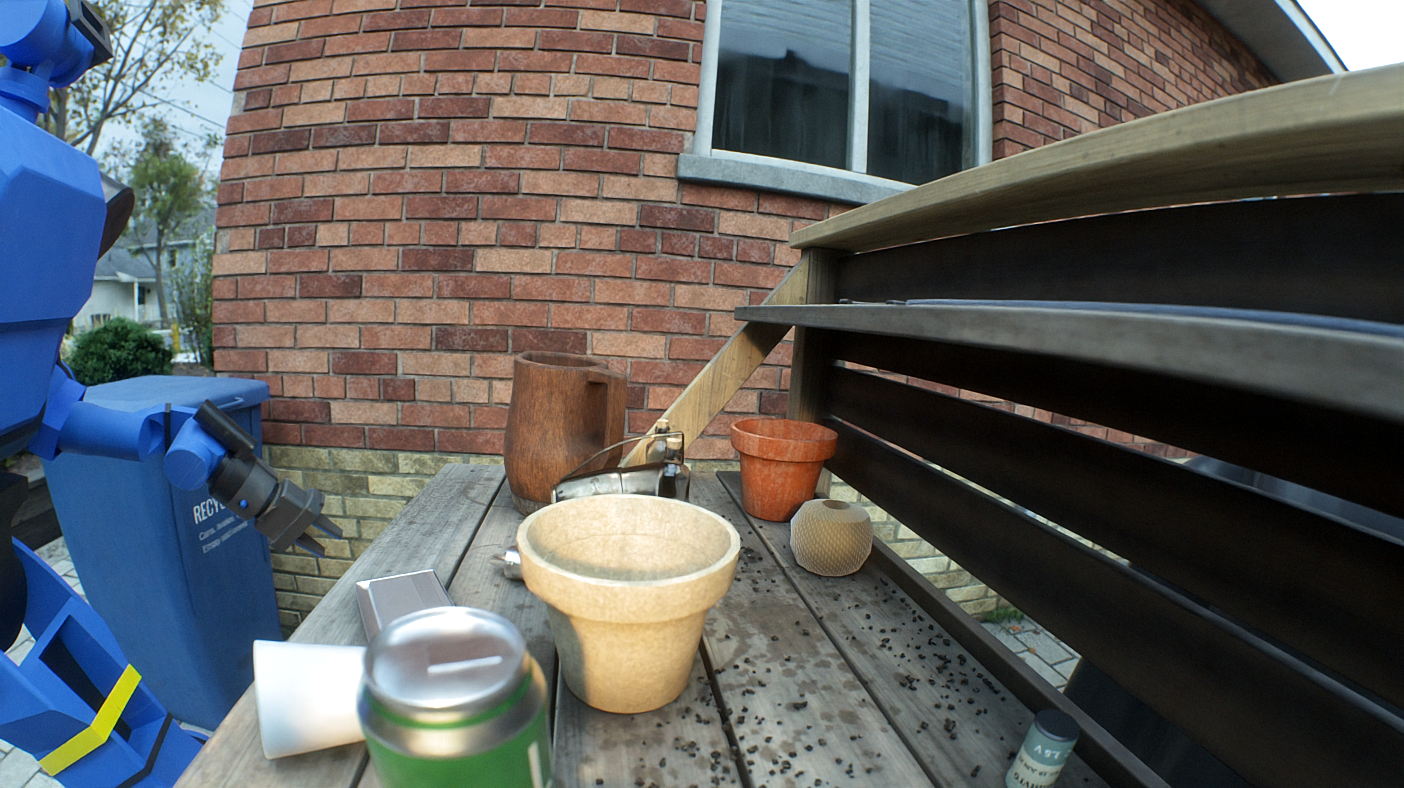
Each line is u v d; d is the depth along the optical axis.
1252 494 0.186
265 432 1.315
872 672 0.333
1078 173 0.254
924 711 0.290
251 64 1.074
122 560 0.792
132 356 2.793
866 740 0.267
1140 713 0.896
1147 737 0.858
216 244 1.177
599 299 1.443
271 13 1.050
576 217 1.385
